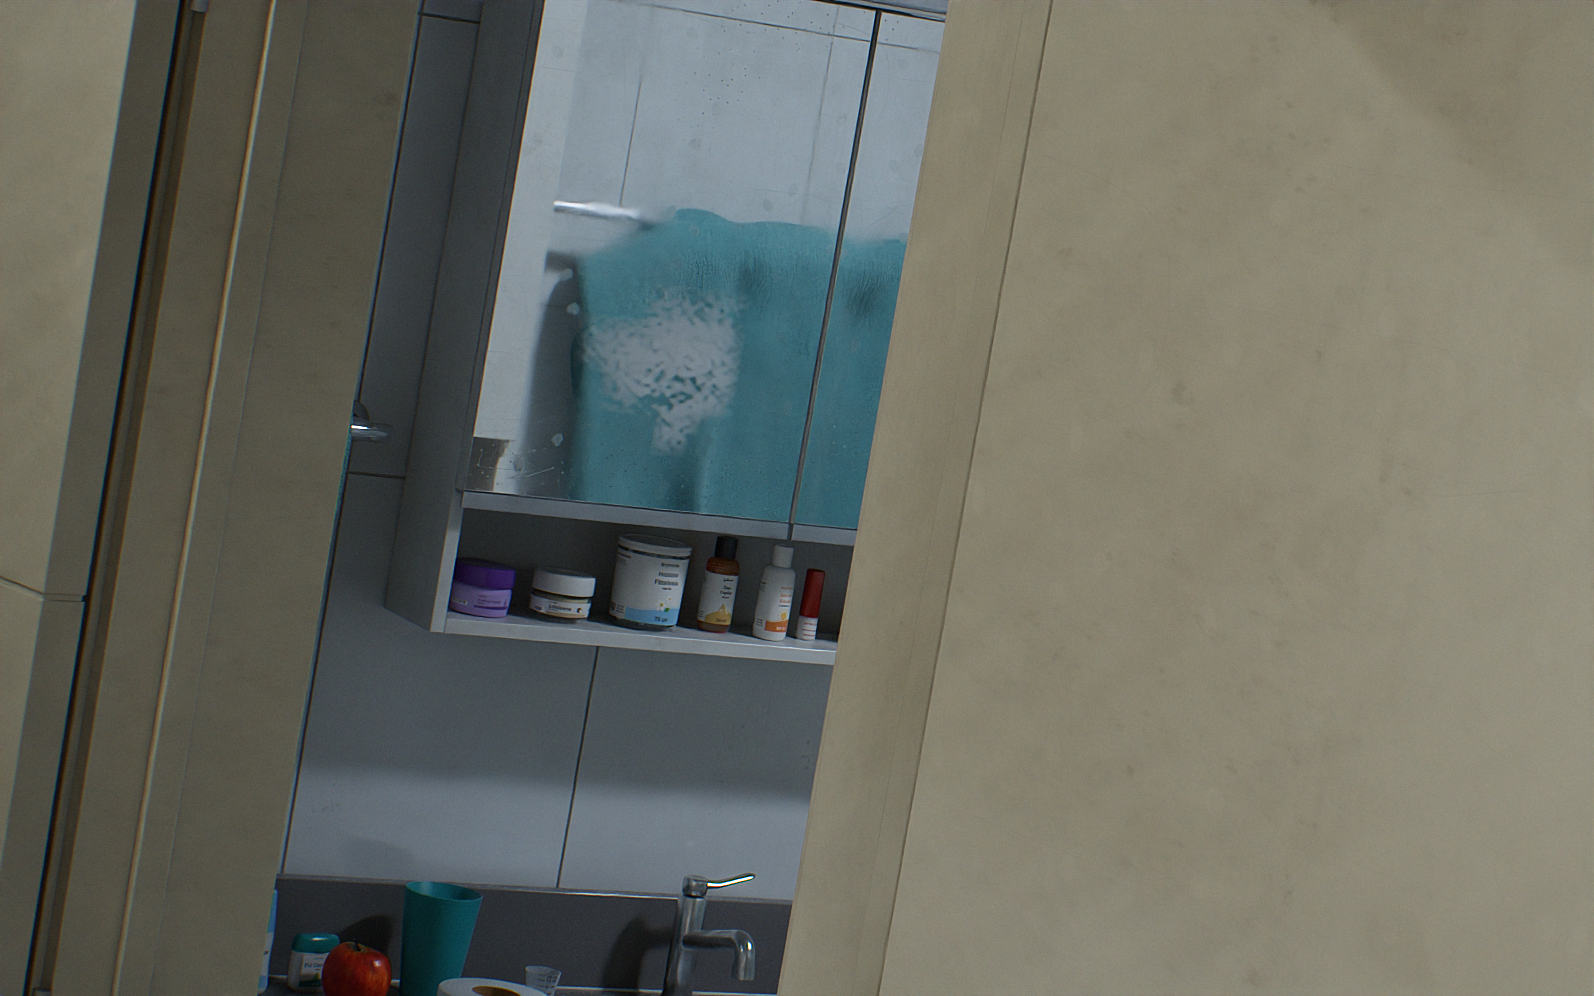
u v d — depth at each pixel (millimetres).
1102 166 2059
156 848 3273
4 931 3237
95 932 3272
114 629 3241
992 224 2195
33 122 3253
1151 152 2028
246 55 3219
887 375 2363
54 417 3210
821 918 2288
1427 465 1843
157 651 3260
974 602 2112
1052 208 2090
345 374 3298
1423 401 1849
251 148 3222
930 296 2259
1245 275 1960
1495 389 1812
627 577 4626
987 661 2098
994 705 2090
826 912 2285
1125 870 1991
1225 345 1967
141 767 3269
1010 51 2218
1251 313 1953
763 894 4863
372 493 4558
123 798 3266
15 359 3251
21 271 3252
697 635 4665
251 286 3238
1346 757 1869
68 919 3260
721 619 4697
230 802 3308
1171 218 2010
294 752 3327
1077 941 2017
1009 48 2219
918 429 2256
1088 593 2036
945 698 2125
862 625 2283
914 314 2270
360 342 3299
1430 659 1830
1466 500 1820
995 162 2220
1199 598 1965
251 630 3294
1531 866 1766
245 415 3264
